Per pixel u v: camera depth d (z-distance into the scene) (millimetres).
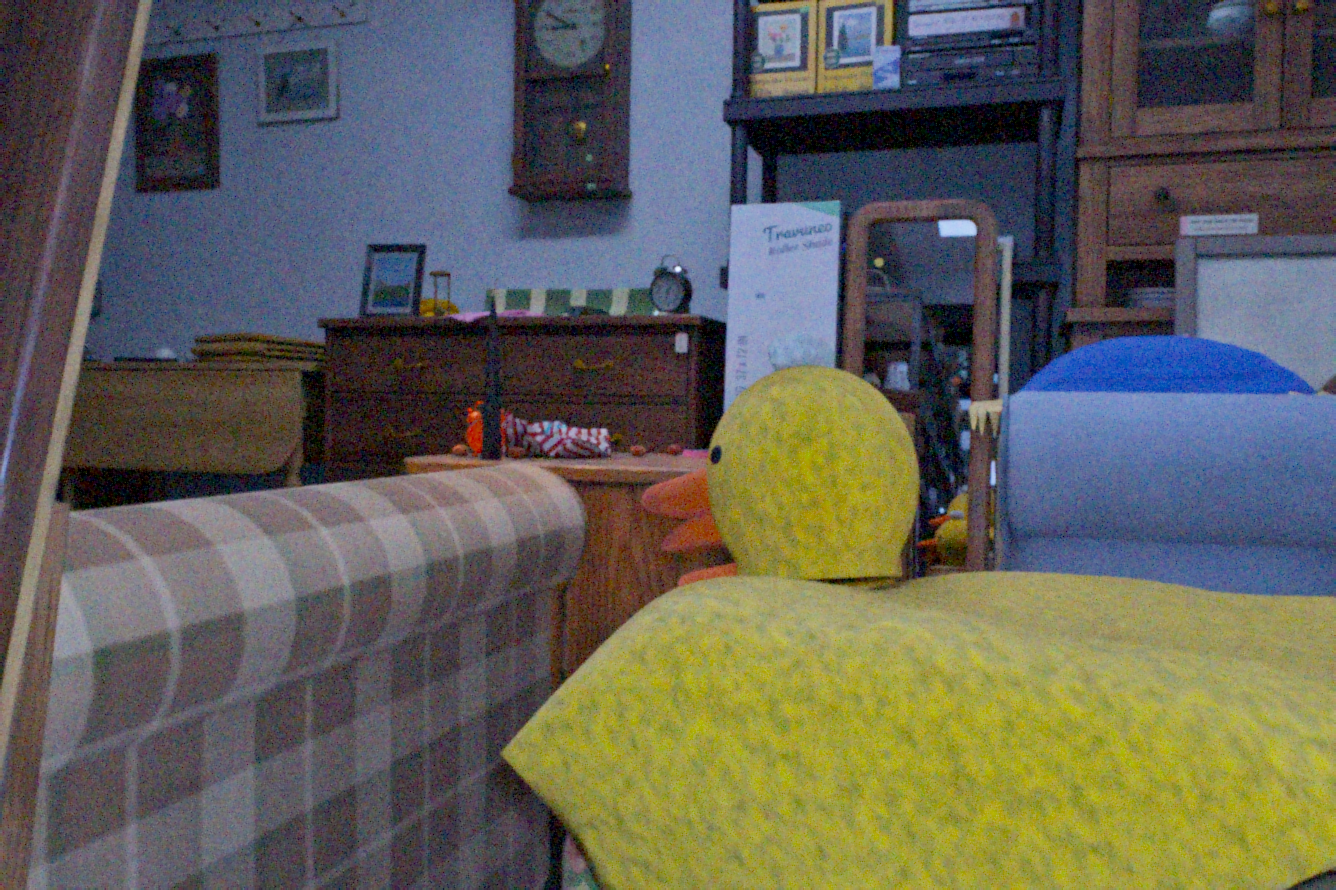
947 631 618
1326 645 659
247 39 3443
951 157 2804
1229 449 1084
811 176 2915
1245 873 504
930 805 566
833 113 2490
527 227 3169
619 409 2580
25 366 445
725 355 2765
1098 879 540
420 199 3272
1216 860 511
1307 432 1072
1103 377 1349
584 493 1447
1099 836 539
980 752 566
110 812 666
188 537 722
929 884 566
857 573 796
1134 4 2369
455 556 1002
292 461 2881
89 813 651
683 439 2535
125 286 3614
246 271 3467
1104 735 550
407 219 3287
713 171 2996
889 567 817
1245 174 2313
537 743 649
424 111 3260
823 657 622
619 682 646
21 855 491
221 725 759
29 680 493
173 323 3559
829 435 792
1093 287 2411
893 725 583
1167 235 2362
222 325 3501
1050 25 2356
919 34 2472
